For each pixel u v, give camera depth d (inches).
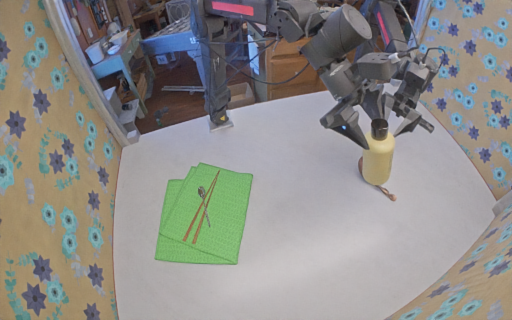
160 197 22.64
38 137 10.64
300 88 66.26
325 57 11.13
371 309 14.65
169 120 82.42
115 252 18.32
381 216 20.31
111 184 22.40
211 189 22.49
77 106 17.10
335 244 18.96
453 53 21.55
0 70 5.49
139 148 27.48
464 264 13.10
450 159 24.40
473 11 14.26
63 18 11.59
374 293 15.56
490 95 17.43
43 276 7.64
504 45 11.92
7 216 6.07
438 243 17.45
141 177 24.40
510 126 15.09
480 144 21.44
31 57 8.93
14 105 7.63
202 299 16.09
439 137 27.18
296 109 30.97
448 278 13.13
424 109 31.50
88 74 17.69
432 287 14.03
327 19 9.55
